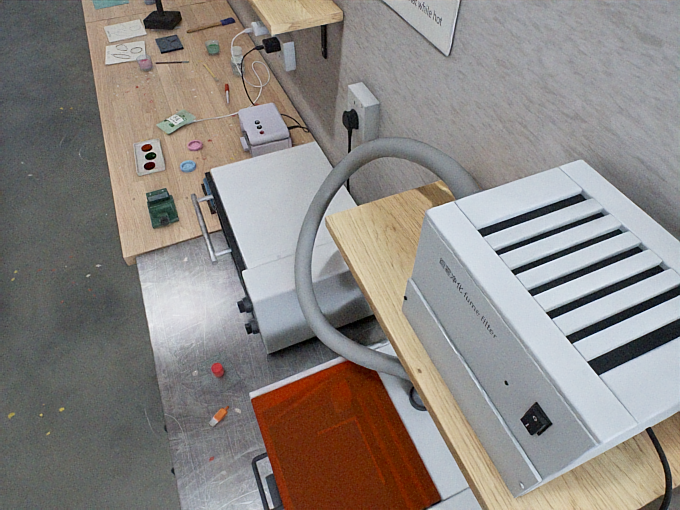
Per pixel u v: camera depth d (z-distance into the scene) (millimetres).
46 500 1500
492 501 409
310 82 1291
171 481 1534
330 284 836
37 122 2827
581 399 295
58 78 3151
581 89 458
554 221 394
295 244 861
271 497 742
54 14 3783
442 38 638
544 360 312
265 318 832
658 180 412
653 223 392
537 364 318
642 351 323
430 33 661
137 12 1991
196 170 1328
